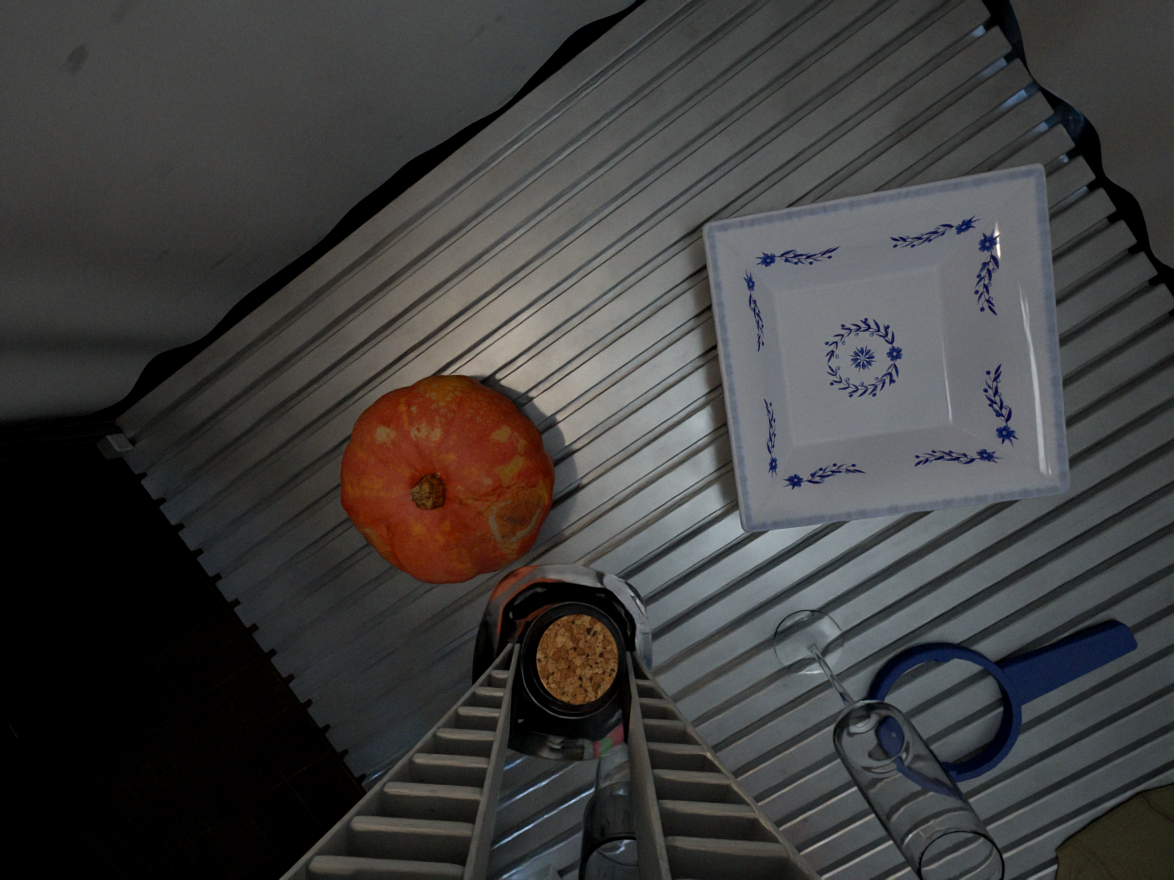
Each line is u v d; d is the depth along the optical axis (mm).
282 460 527
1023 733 494
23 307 356
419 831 108
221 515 538
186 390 528
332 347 512
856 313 461
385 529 422
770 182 477
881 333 461
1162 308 450
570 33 465
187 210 370
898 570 489
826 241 428
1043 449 423
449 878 99
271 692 1362
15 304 351
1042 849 501
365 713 545
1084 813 496
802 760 512
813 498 443
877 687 491
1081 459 470
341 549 531
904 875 515
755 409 442
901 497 434
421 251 496
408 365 507
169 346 512
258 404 523
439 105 433
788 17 452
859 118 466
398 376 509
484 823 112
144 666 1385
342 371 513
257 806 1396
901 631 493
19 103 252
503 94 463
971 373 446
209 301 485
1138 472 463
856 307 460
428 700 551
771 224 422
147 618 1371
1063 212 450
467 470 411
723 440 490
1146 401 457
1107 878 492
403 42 352
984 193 408
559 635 154
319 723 551
